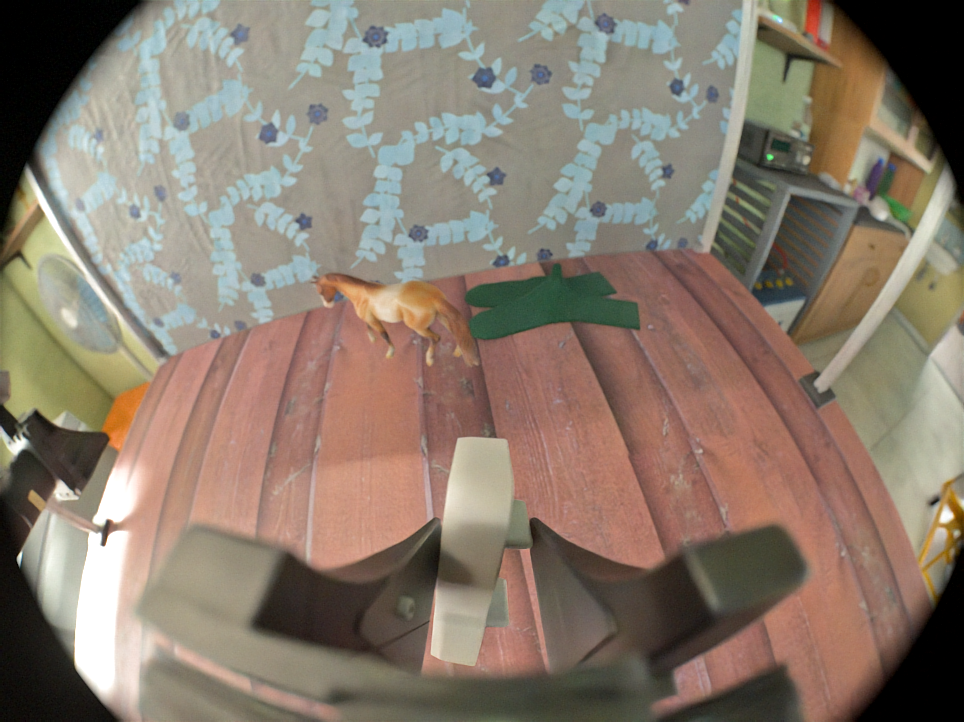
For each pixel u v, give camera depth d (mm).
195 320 538
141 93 198
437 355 481
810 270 901
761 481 299
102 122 188
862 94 390
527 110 393
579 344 468
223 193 380
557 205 526
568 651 67
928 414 850
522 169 469
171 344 562
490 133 416
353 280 387
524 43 312
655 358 438
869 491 241
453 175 461
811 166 782
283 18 216
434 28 281
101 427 1015
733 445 336
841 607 171
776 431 335
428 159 434
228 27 194
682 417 373
